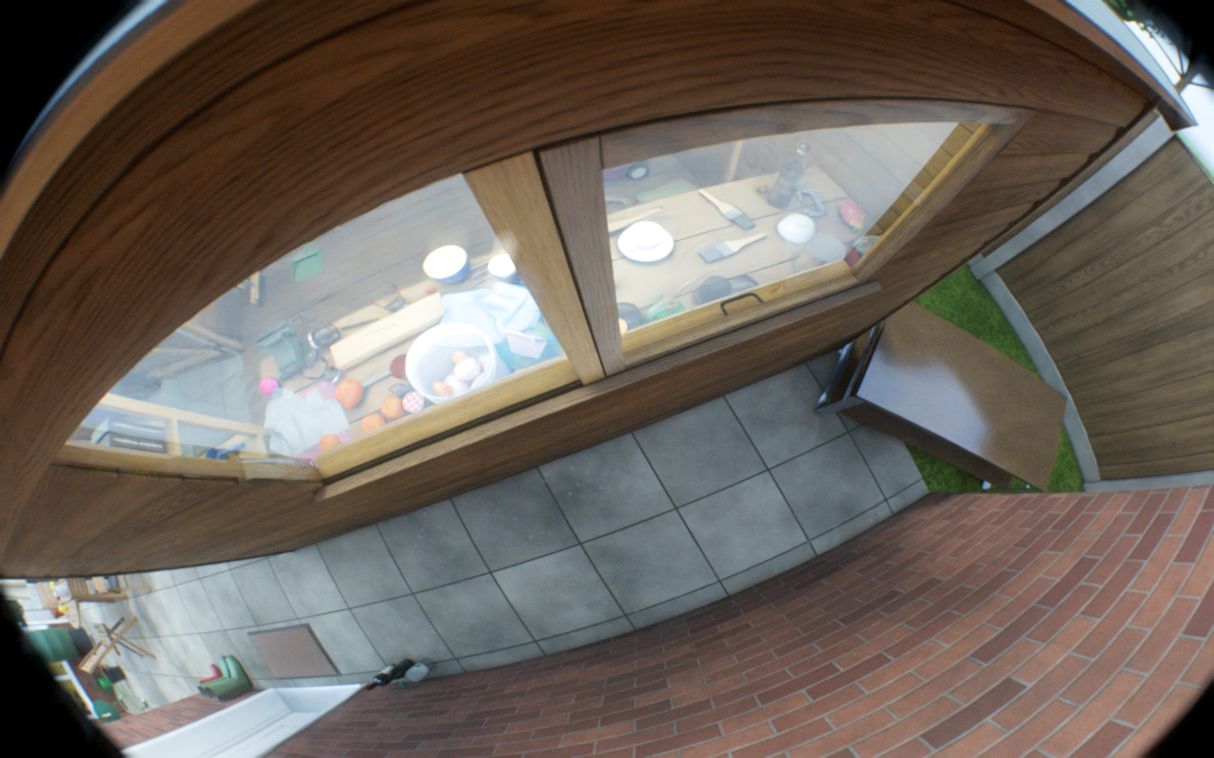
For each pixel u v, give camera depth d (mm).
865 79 199
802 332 1129
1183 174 498
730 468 1878
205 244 139
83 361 124
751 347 1068
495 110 160
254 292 2048
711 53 159
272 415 1054
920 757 347
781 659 976
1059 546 736
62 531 233
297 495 698
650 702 960
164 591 1564
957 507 1449
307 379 1088
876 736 471
